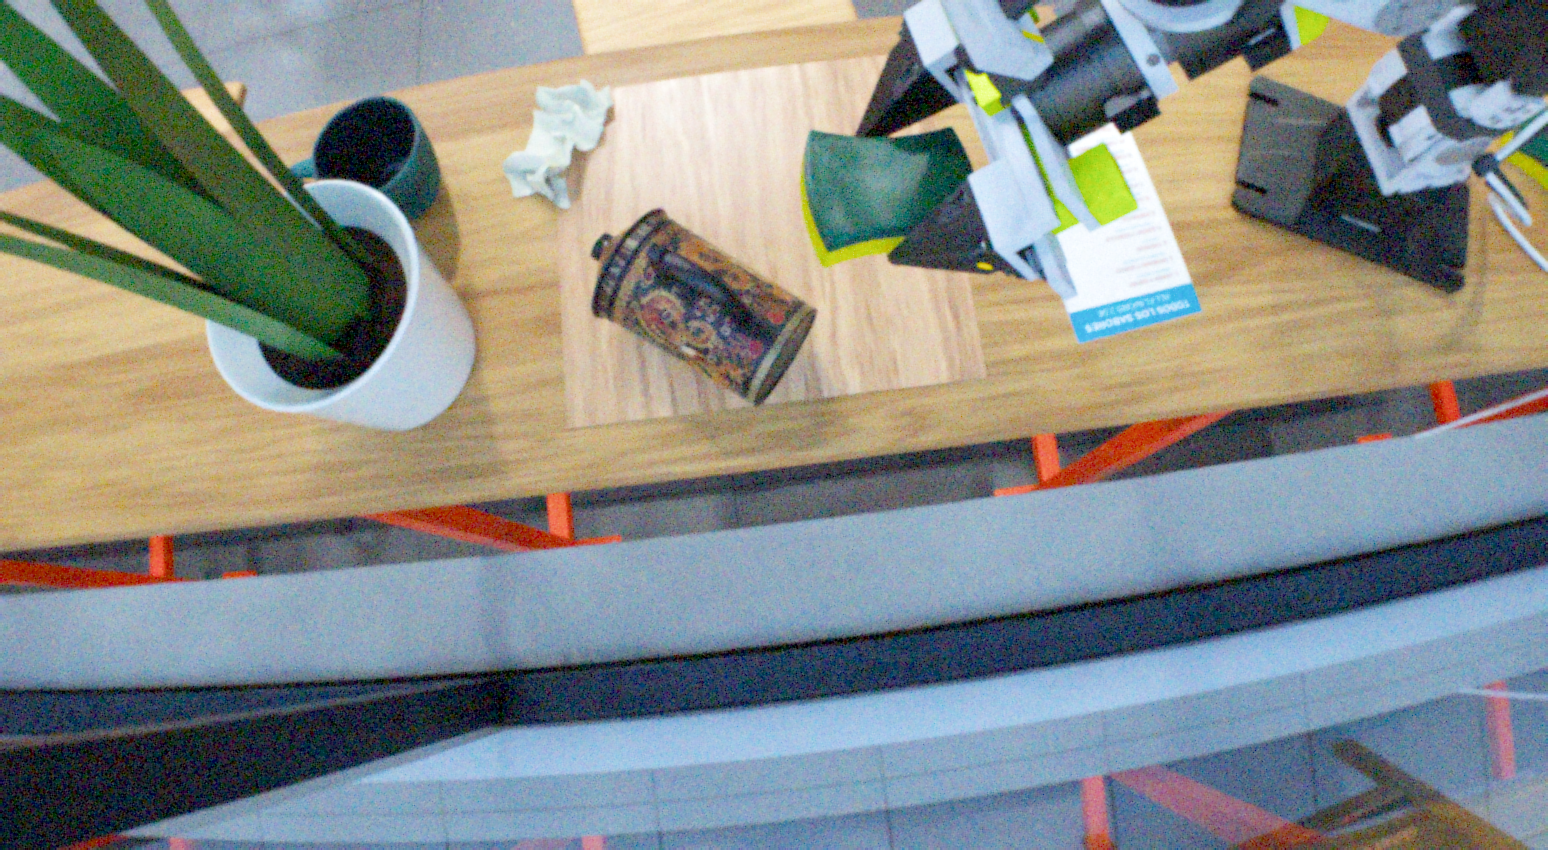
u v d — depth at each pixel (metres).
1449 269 0.639
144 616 1.049
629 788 1.579
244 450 0.652
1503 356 0.634
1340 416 1.670
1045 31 0.404
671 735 1.022
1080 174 0.412
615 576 1.044
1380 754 1.533
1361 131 0.589
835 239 0.457
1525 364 0.636
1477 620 1.008
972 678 0.977
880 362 0.648
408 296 0.548
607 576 1.044
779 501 1.676
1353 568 0.982
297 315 0.499
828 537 1.045
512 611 1.039
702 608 1.033
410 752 0.733
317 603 1.047
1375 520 1.024
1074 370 0.643
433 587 1.047
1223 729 1.561
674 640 1.027
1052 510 1.042
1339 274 0.652
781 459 0.639
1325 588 0.979
